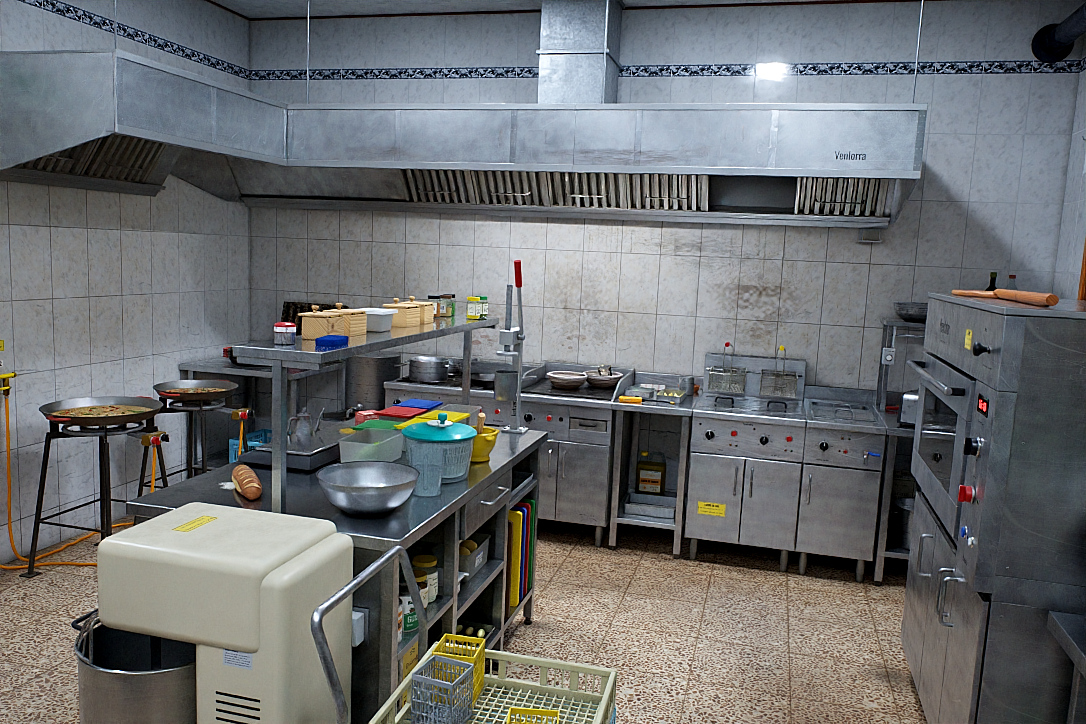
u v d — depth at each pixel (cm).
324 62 584.4
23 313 435.0
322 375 613.5
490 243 568.5
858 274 510.2
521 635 380.9
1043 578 231.7
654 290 543.4
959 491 245.7
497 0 525.3
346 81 581.8
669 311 542.5
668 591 438.6
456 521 283.6
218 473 292.0
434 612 273.6
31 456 446.7
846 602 434.8
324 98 587.5
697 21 517.2
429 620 267.6
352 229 593.7
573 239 553.3
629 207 525.8
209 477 286.7
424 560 280.1
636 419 549.0
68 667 335.3
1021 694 236.7
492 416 501.9
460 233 573.2
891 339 481.4
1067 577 230.1
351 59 578.9
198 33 545.7
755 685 345.5
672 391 509.5
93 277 477.7
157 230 523.8
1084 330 222.0
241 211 603.7
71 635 361.9
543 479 497.2
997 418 230.0
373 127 468.8
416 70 567.7
